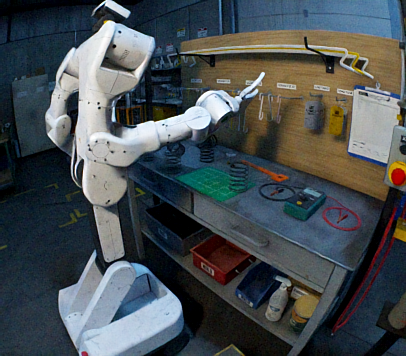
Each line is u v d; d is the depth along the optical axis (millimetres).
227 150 1511
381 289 1358
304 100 1062
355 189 977
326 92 959
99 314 885
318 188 1011
